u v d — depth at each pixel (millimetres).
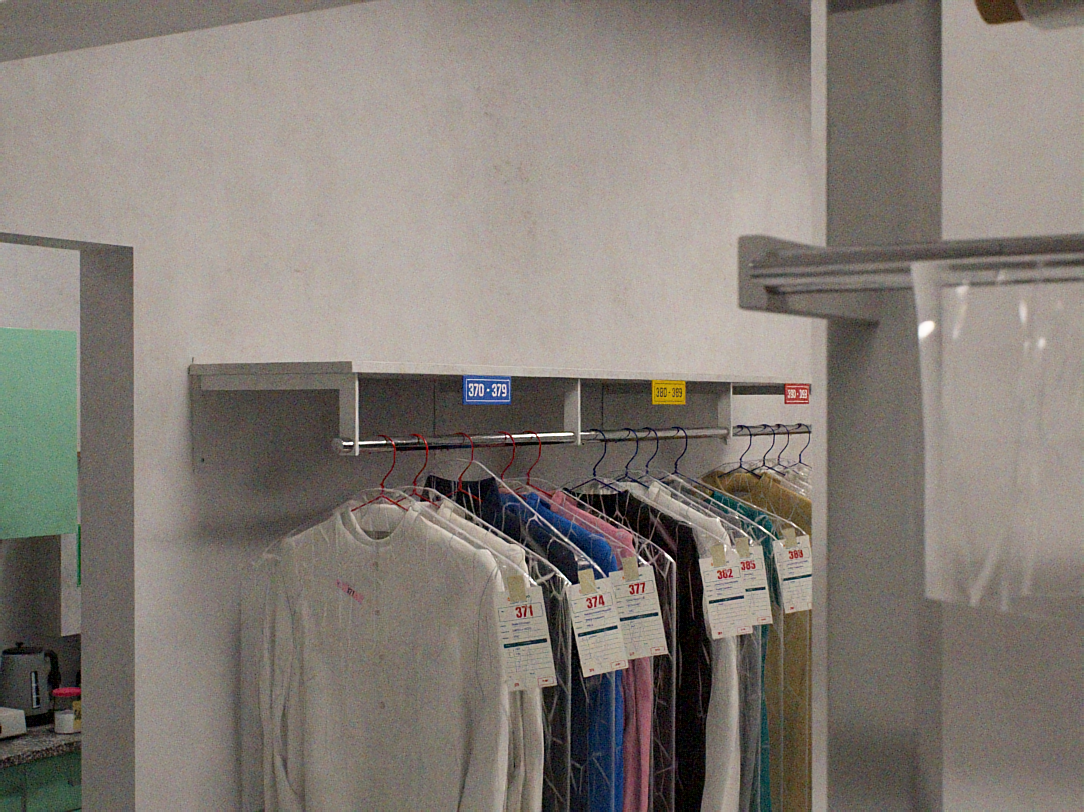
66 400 4954
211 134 2725
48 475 4895
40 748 4534
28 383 4830
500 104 3481
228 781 2762
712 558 3041
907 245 416
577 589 2651
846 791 518
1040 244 397
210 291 2724
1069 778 678
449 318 3319
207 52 2717
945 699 705
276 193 2866
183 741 2671
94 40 1121
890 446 510
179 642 2663
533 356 3596
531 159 3588
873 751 513
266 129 2843
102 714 2617
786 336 4798
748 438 4570
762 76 4649
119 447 2593
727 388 3704
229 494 2764
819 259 426
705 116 4333
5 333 4757
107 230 2528
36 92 2409
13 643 5151
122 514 2591
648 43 4056
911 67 506
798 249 433
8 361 4767
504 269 3495
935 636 523
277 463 2869
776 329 4736
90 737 2631
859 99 514
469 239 3381
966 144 699
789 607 3353
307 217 2937
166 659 2638
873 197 512
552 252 3664
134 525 2577
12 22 1068
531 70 3587
